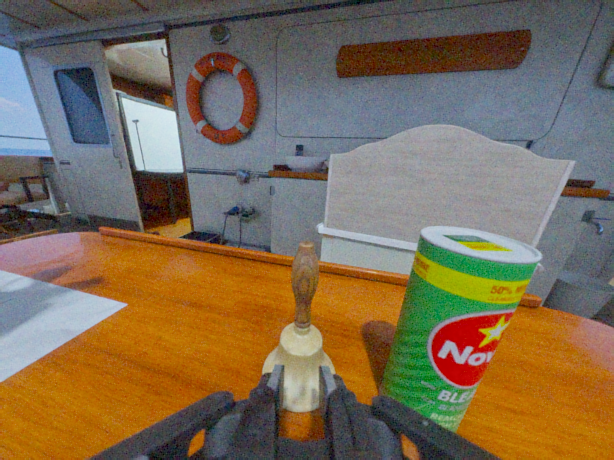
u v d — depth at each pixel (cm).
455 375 15.2
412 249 58.3
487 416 20.7
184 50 184.4
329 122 171.4
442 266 14.0
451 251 13.4
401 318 18.2
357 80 157.4
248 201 214.9
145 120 317.7
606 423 20.5
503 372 25.2
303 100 171.4
